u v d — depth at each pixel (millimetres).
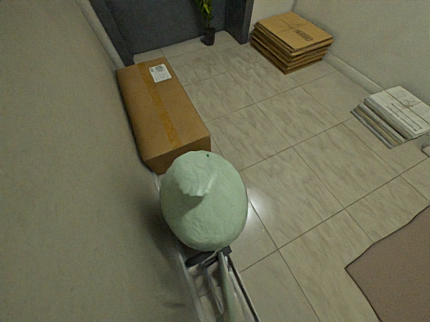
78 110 360
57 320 151
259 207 755
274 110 1038
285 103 1064
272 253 667
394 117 820
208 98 1100
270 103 1067
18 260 143
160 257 445
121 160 477
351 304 588
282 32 1147
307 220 724
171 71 930
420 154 868
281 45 1112
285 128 968
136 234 370
